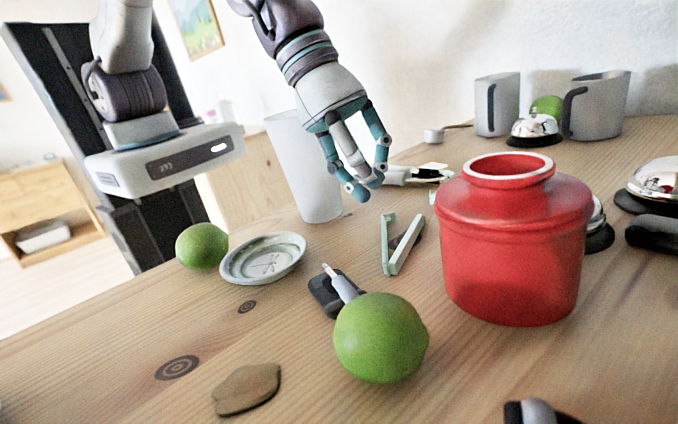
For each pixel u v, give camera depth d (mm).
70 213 3335
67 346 314
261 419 205
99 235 3155
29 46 597
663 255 263
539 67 669
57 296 2302
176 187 814
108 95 556
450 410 187
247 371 235
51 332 341
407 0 833
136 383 254
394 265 302
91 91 570
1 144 2973
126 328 319
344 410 199
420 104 933
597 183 387
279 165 1689
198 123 804
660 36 532
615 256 272
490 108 574
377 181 330
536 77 680
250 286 341
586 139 511
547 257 200
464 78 800
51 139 3155
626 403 174
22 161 3072
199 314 315
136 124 628
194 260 362
